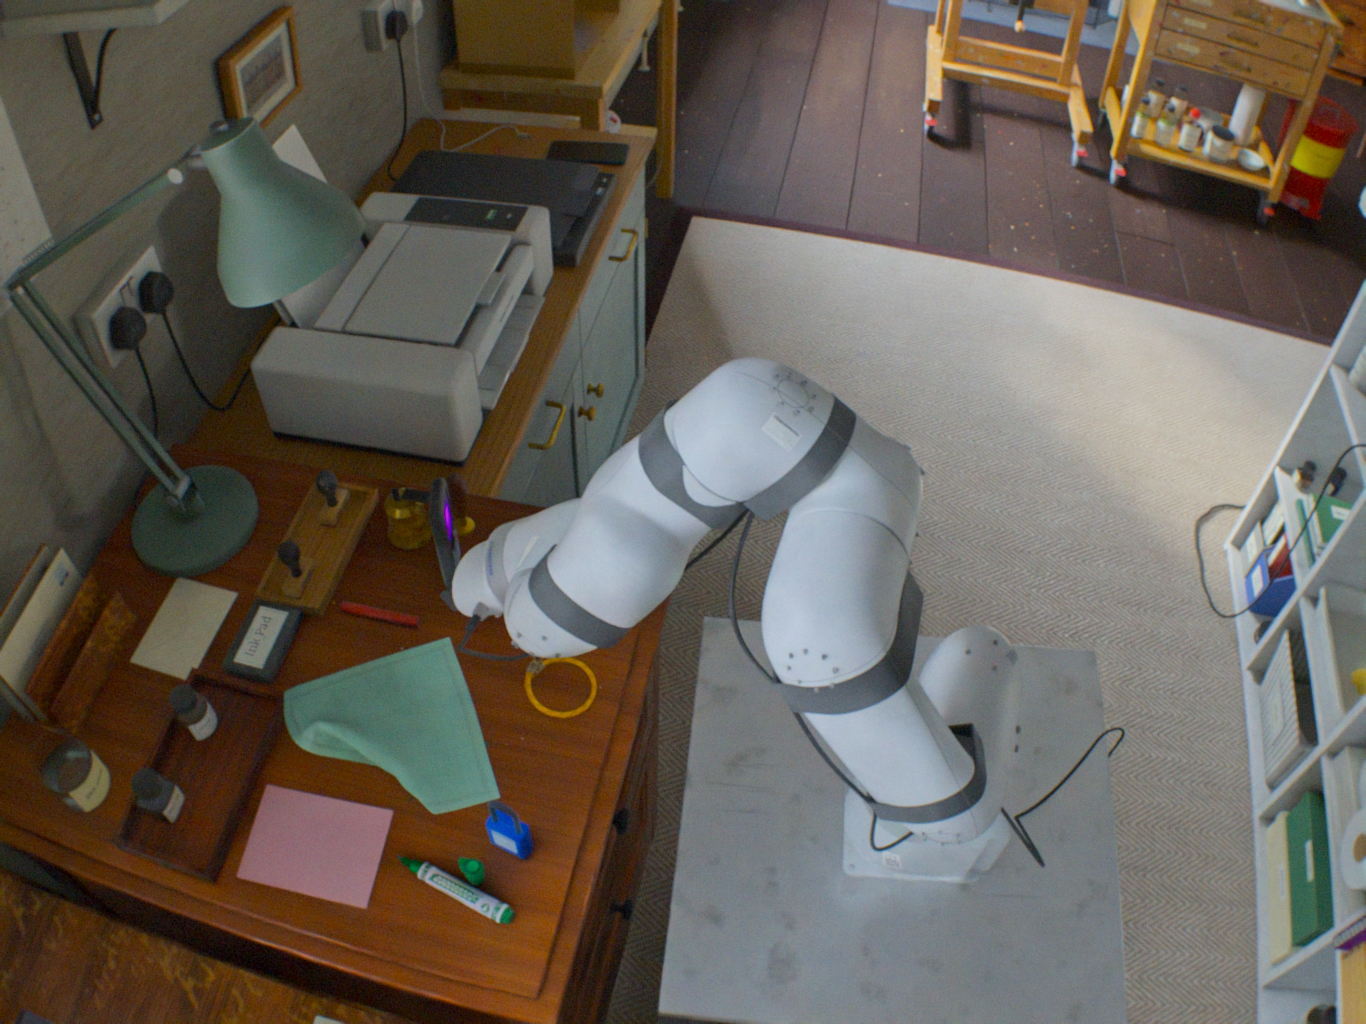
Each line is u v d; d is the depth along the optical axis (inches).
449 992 36.12
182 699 39.95
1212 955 65.82
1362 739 61.10
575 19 87.57
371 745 41.31
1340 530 66.16
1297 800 68.41
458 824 40.06
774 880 37.07
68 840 38.58
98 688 42.93
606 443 86.12
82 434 47.49
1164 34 109.21
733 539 89.21
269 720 42.33
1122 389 102.00
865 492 25.07
